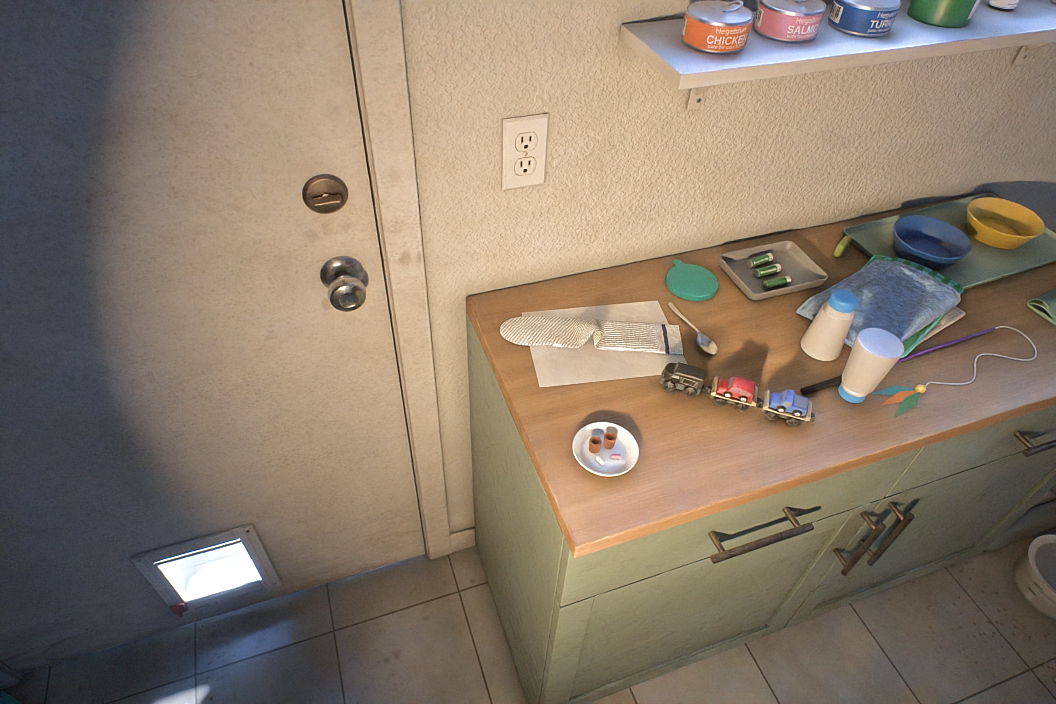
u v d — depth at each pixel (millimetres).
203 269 934
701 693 1494
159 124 785
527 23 848
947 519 1369
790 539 1101
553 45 879
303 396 1169
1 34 677
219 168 845
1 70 697
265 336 1051
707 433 937
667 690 1496
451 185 974
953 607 1655
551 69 902
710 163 1113
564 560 882
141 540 1288
